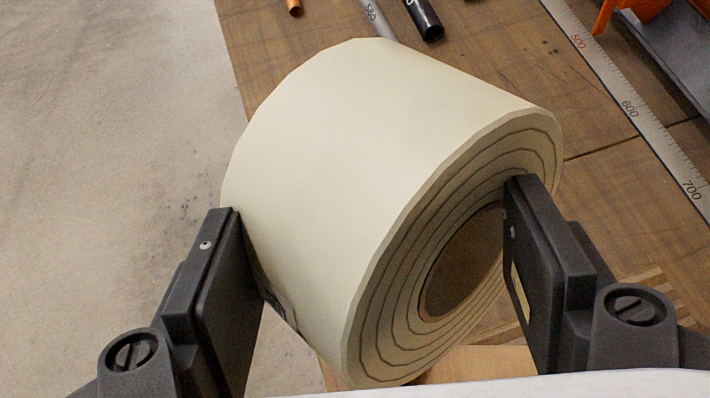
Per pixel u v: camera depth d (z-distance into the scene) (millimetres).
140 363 91
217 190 1535
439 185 103
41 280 1435
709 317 422
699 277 438
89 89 1768
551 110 532
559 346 100
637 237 460
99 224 1508
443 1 620
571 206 479
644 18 554
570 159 505
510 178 125
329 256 108
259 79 581
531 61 566
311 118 119
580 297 93
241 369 117
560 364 100
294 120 120
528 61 566
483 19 601
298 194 114
